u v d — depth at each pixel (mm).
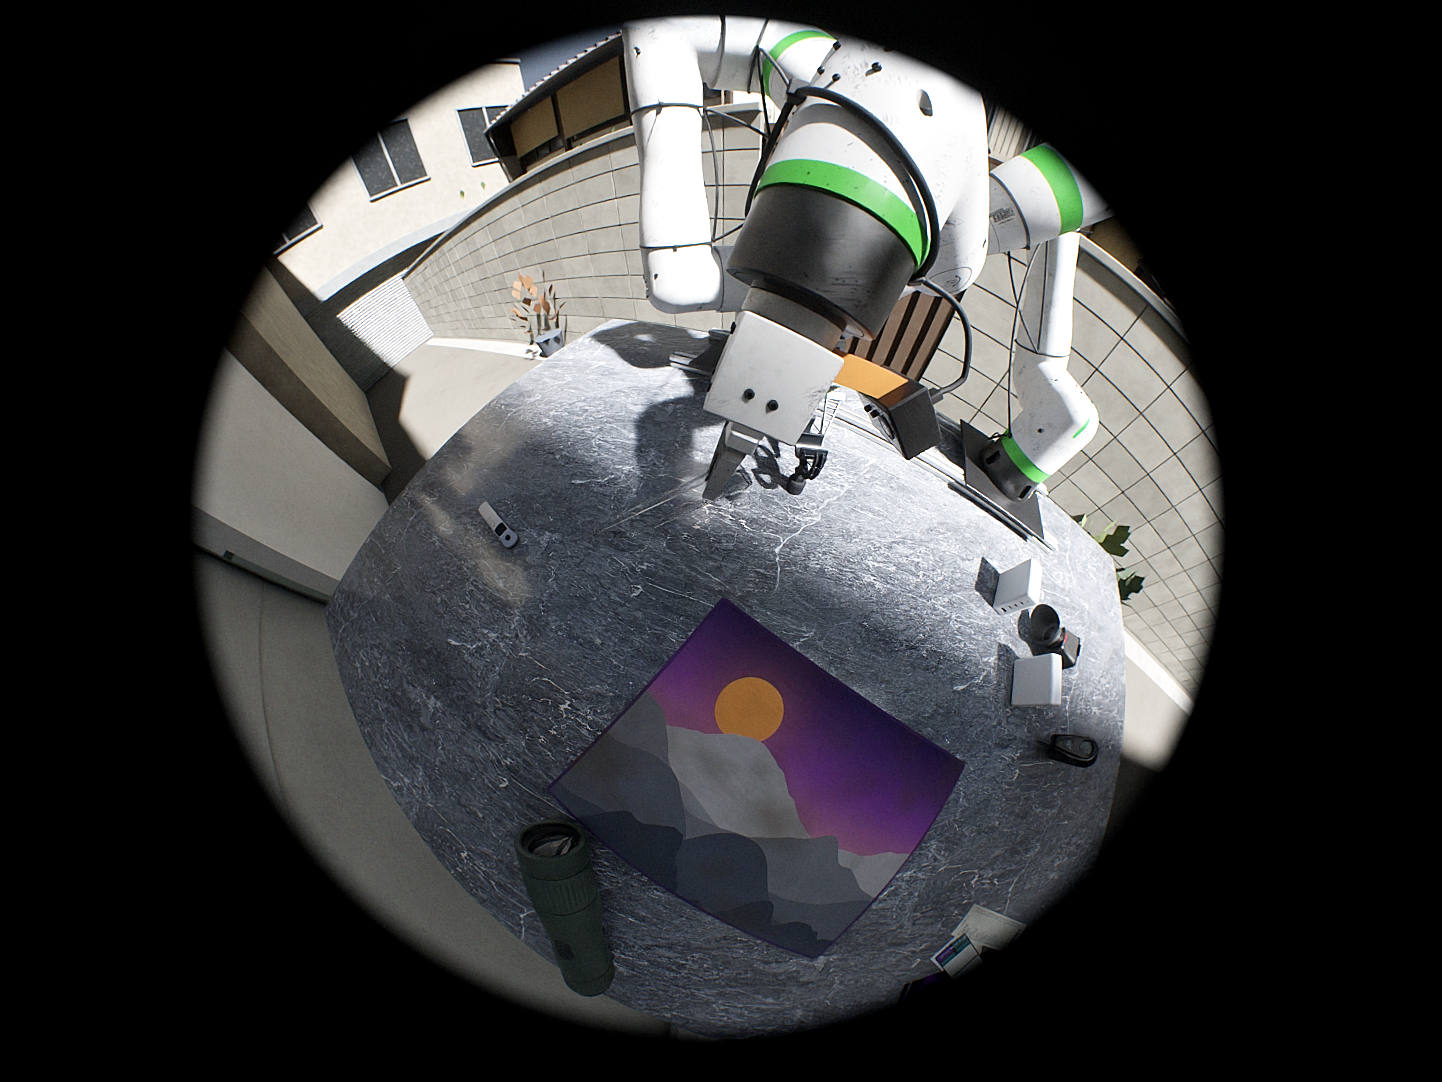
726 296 392
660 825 219
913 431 148
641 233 294
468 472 486
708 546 394
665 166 191
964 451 442
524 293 2074
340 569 609
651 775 252
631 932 129
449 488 469
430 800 190
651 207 248
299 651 298
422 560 387
